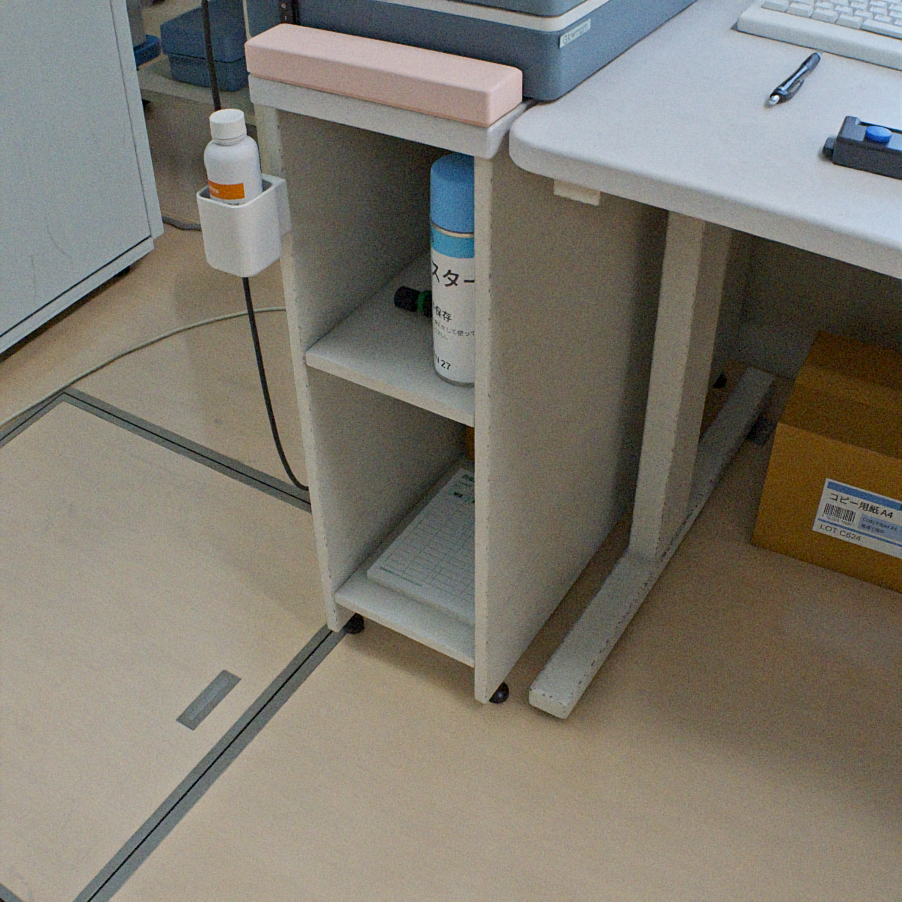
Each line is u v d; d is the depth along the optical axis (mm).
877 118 817
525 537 1171
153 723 1267
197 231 2130
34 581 1437
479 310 914
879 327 1612
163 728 1262
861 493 1342
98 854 1134
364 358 1056
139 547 1485
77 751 1235
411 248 1175
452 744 1247
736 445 1573
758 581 1428
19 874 1112
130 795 1192
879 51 895
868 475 1322
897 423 1337
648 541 1379
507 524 1111
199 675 1322
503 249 890
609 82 860
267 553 1476
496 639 1203
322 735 1257
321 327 1078
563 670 1269
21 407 1720
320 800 1191
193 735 1255
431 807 1184
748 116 813
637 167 746
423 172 1142
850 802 1173
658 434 1271
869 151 735
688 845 1142
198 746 1244
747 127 798
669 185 737
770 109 824
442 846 1147
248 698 1296
